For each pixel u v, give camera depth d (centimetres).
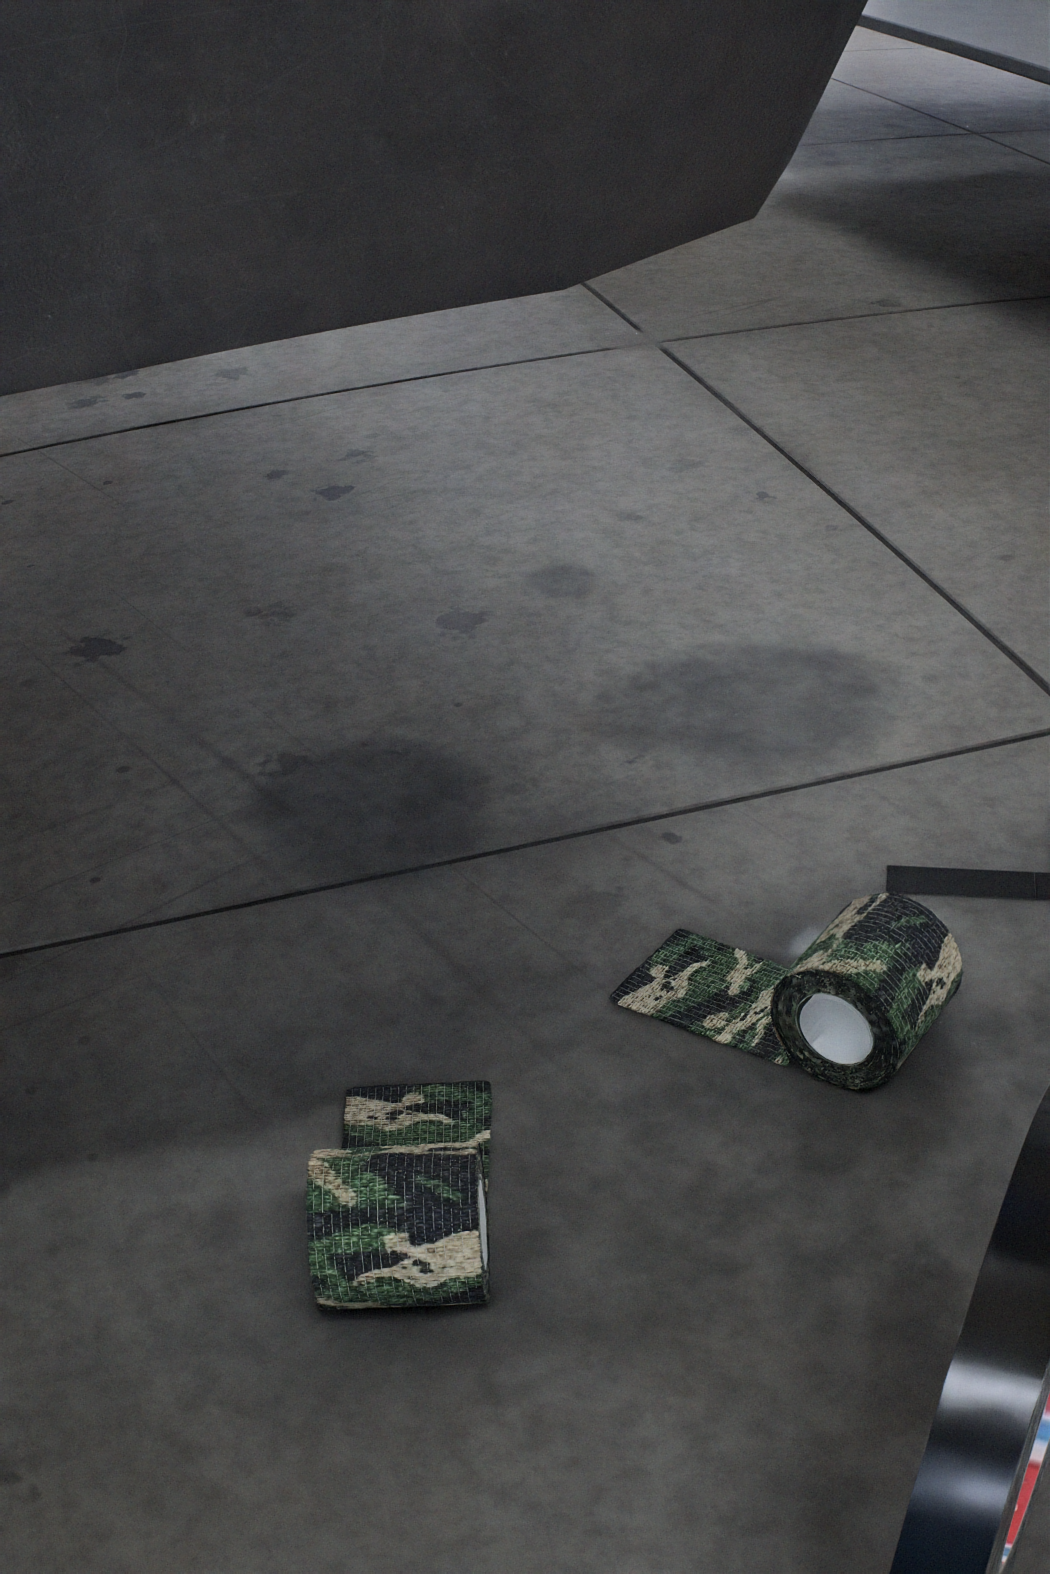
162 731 86.8
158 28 26.3
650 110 31.8
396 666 90.5
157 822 79.9
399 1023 67.0
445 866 75.4
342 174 29.7
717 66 32.4
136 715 88.3
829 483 106.2
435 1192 52.6
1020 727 81.4
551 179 31.4
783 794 78.1
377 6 27.5
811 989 60.7
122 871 76.8
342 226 30.5
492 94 29.5
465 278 32.4
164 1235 58.4
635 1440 50.1
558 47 29.3
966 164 176.7
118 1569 47.0
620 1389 51.8
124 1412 52.0
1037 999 65.2
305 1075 64.9
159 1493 49.3
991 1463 32.8
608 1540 47.2
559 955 69.8
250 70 27.5
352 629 94.3
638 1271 55.7
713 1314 54.0
